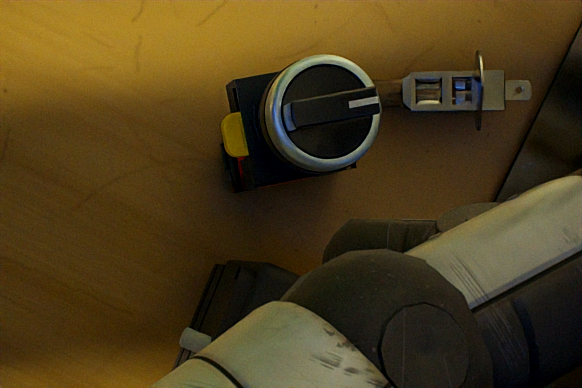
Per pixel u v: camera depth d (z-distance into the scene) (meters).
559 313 0.176
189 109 0.394
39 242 0.383
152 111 0.392
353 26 0.406
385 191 0.406
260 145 0.357
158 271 0.390
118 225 0.388
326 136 0.333
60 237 0.385
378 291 0.167
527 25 0.418
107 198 0.388
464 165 0.412
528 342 0.175
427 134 0.410
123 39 0.391
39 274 0.383
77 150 0.387
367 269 0.171
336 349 0.161
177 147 0.393
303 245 0.400
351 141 0.335
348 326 0.165
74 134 0.387
